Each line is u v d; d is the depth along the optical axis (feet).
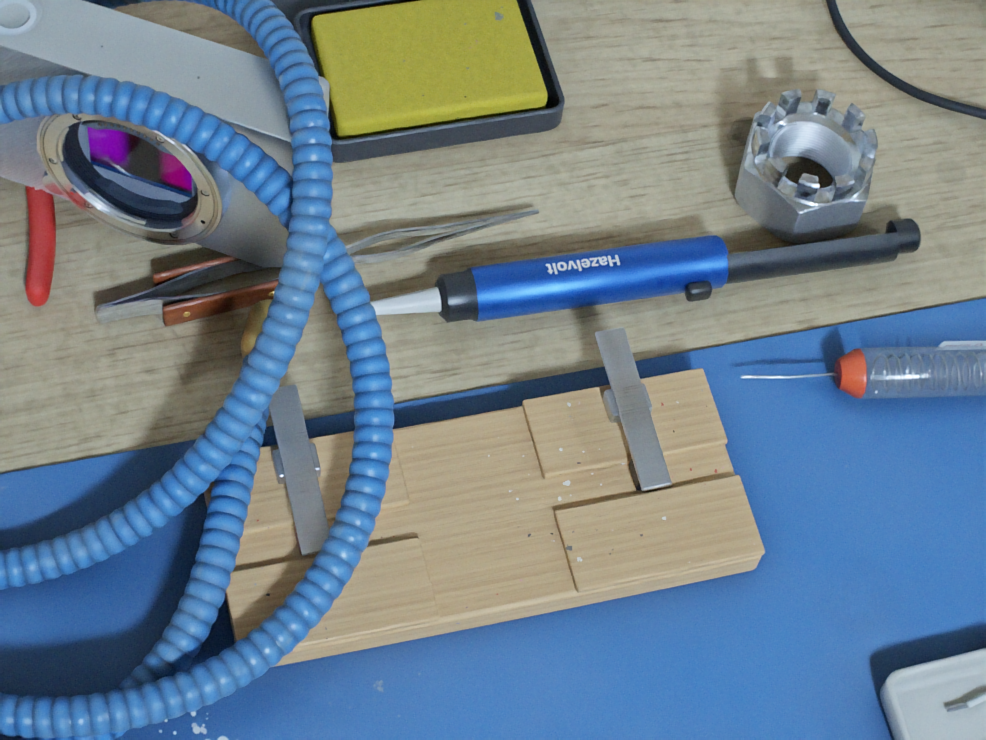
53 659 1.978
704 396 2.146
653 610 2.066
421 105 2.314
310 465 2.032
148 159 2.123
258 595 1.983
